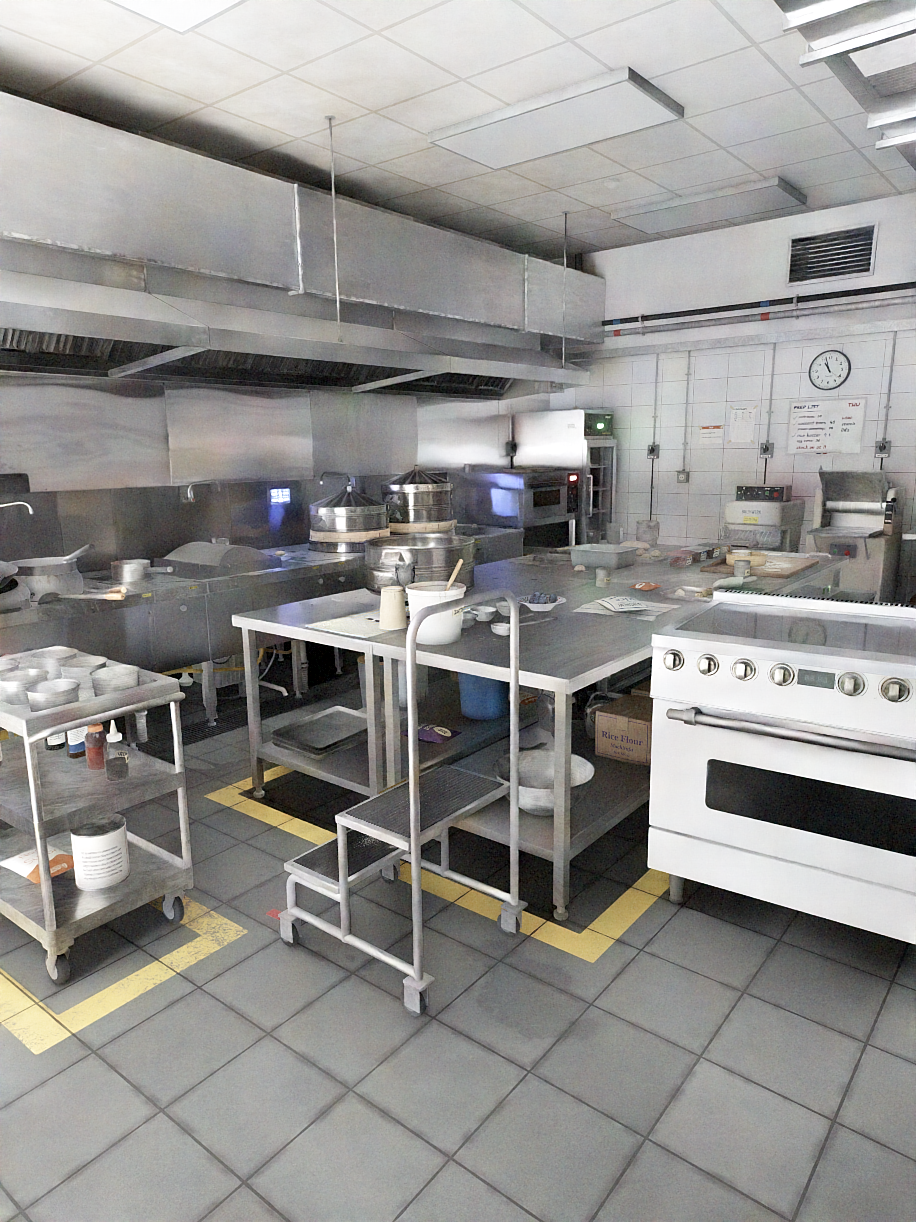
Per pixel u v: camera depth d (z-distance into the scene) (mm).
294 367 5495
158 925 2599
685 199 5990
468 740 3537
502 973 2337
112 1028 2151
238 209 4514
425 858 2982
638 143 4926
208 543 4782
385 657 2883
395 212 6263
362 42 3662
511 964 2376
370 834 2150
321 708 4693
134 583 4180
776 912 2626
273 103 4291
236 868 2935
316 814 3349
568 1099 1897
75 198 3842
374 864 2398
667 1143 1781
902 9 2815
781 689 2272
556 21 3509
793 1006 2198
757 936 2501
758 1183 1690
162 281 4322
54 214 3777
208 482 5042
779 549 6443
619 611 3214
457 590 2797
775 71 4032
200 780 3709
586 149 5005
